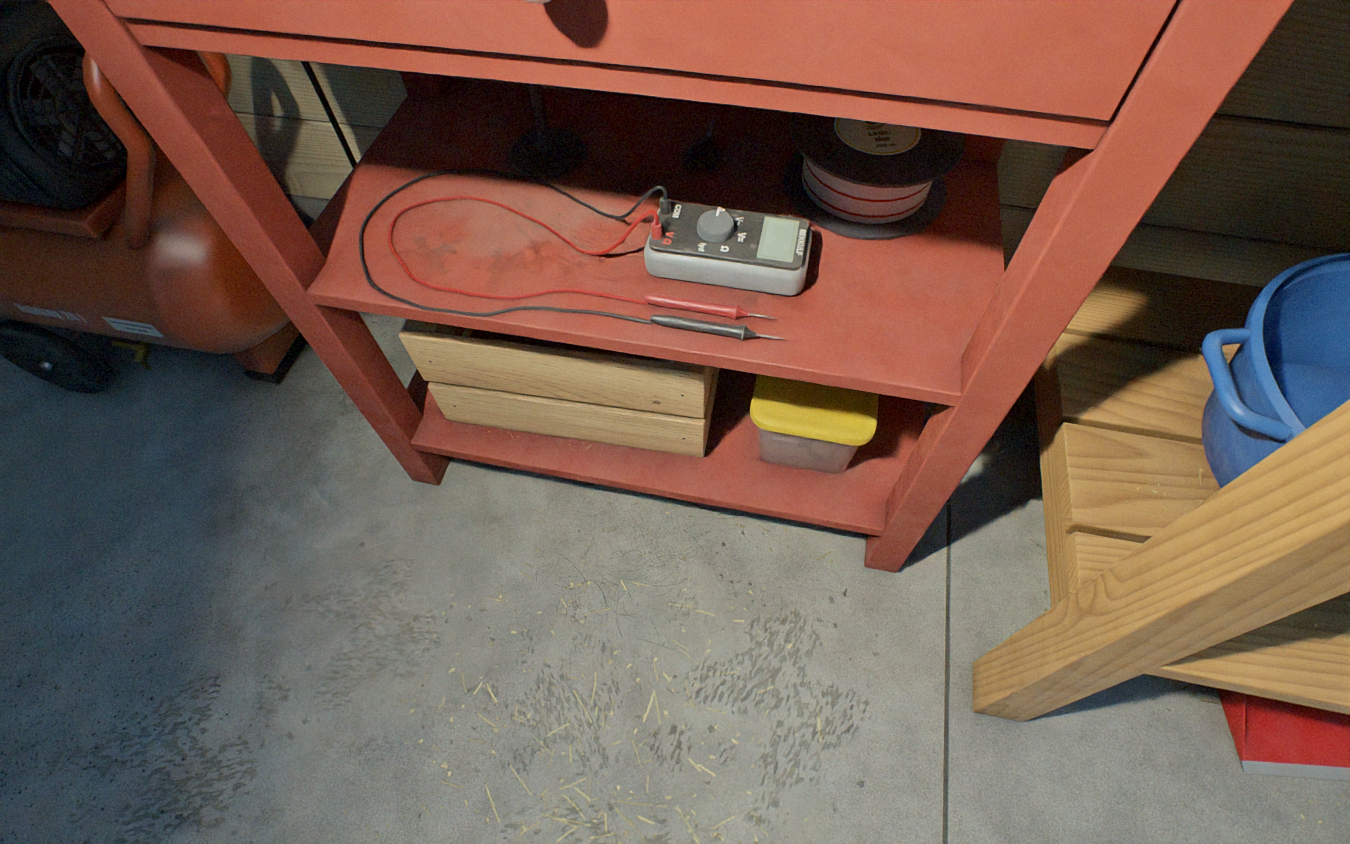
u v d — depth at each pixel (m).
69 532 0.939
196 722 0.805
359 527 0.939
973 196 0.695
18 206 0.778
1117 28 0.312
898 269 0.640
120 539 0.932
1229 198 0.756
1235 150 0.711
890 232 0.661
